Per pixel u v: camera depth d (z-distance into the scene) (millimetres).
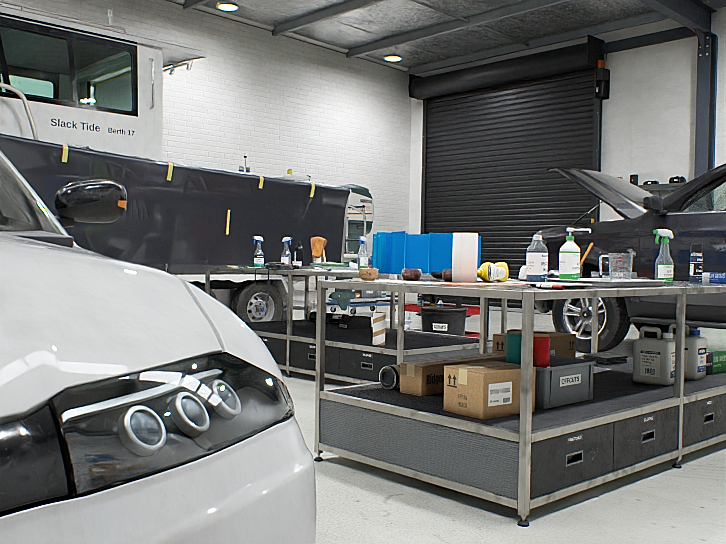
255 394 1087
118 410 820
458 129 15078
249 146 13358
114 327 918
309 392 5324
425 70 15559
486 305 4335
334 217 9514
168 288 1198
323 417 3507
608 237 7649
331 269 5987
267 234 8843
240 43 13179
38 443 700
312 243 7234
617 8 11910
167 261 8020
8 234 1364
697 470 3491
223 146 13002
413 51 14618
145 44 7954
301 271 5851
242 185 8485
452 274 3587
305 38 14062
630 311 7505
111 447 781
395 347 5315
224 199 8384
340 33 13716
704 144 11458
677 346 3521
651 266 7324
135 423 804
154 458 820
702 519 2821
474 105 14796
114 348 861
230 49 13047
